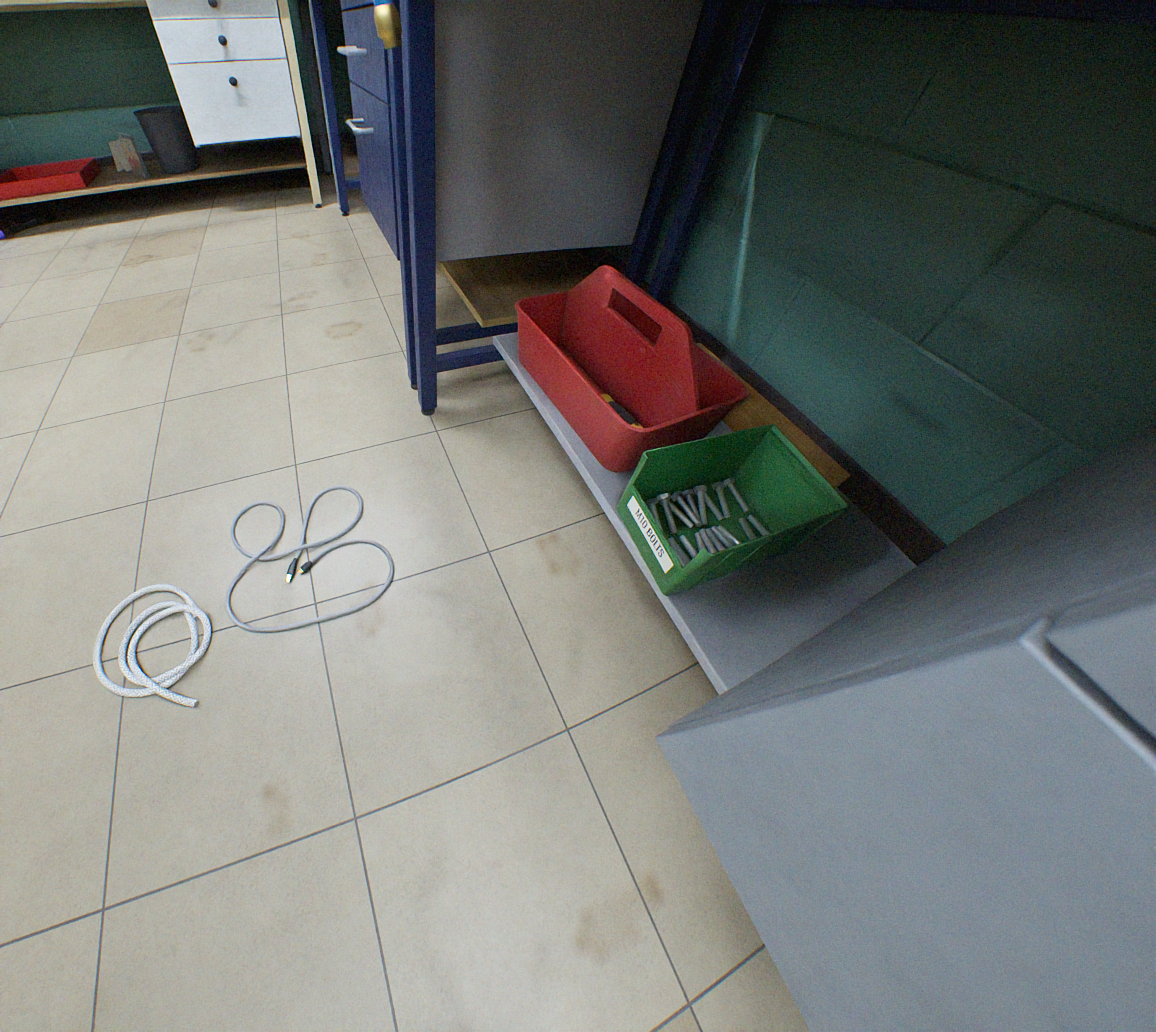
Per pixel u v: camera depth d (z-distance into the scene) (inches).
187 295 48.96
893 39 17.30
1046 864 3.53
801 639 18.52
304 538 27.84
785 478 21.29
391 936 15.22
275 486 30.70
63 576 24.71
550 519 30.07
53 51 56.55
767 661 17.83
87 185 60.57
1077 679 3.27
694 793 9.75
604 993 14.23
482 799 18.81
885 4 15.88
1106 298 13.51
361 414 36.13
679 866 17.07
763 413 27.32
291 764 19.28
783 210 24.99
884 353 21.65
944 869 4.48
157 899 15.32
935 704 4.38
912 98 17.38
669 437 23.57
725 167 27.91
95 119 64.52
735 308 30.58
